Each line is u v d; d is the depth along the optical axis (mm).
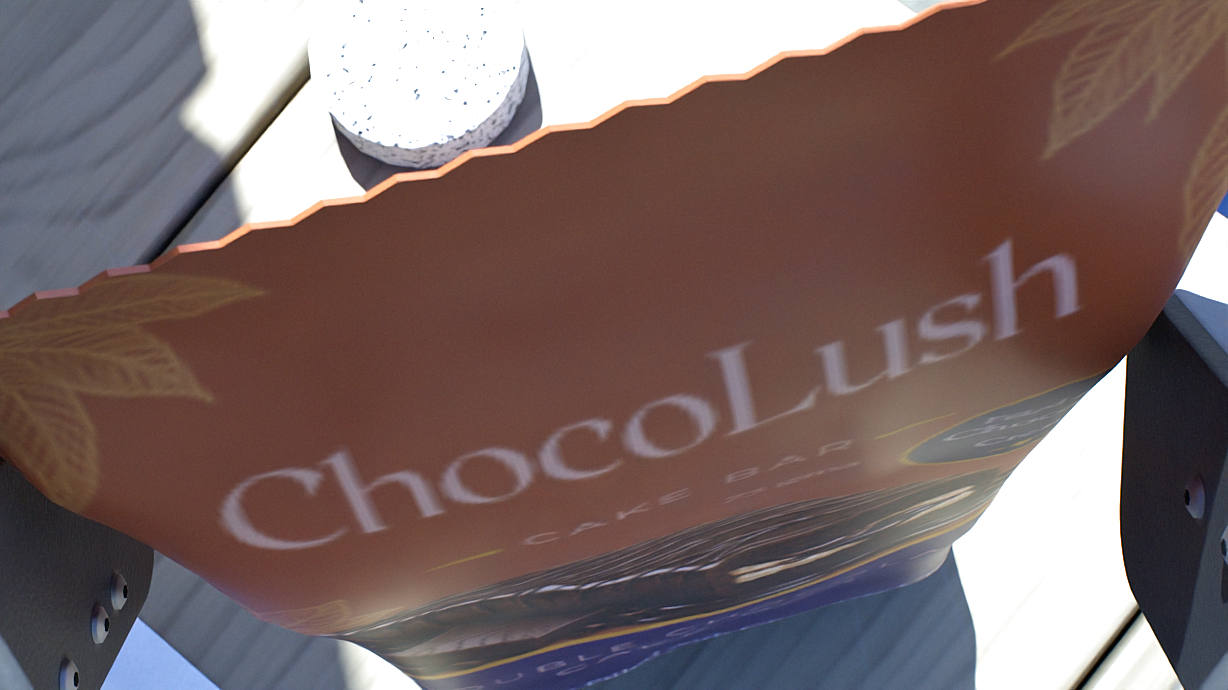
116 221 309
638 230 105
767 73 93
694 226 105
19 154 315
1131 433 136
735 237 106
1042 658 270
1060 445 277
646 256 106
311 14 312
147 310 101
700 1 301
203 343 106
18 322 97
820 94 96
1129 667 268
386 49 294
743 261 107
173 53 314
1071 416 277
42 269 309
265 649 289
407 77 292
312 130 307
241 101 310
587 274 107
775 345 112
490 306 107
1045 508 275
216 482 114
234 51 313
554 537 130
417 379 110
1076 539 273
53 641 124
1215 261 279
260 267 99
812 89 96
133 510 115
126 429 110
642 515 132
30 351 102
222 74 312
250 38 313
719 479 128
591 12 304
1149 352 130
